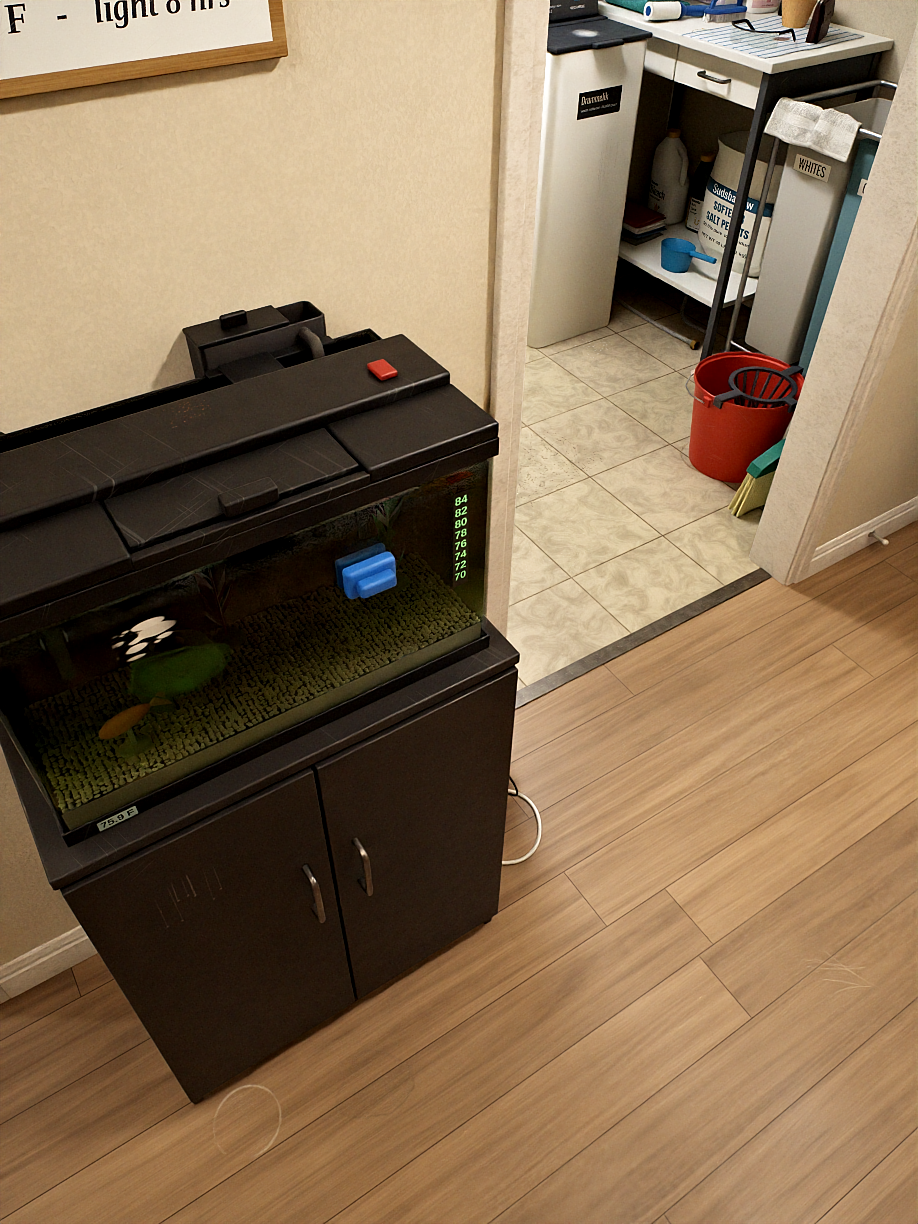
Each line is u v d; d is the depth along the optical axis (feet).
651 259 10.091
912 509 7.779
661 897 5.396
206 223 3.029
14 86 2.477
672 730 6.288
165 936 3.397
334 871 3.815
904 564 7.544
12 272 2.793
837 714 6.400
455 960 5.113
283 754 3.242
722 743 6.211
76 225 2.812
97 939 3.172
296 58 2.871
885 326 5.753
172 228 2.978
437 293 3.721
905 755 6.150
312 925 3.985
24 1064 4.703
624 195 9.420
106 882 3.007
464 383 4.104
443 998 4.961
